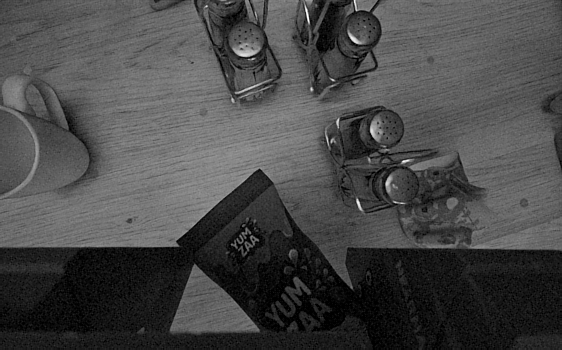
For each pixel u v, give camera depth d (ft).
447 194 1.121
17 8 1.109
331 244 1.217
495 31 1.292
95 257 0.212
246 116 1.188
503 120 1.292
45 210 1.115
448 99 1.269
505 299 0.173
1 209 1.100
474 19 1.283
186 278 0.445
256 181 0.511
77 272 0.192
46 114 1.117
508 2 1.299
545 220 1.308
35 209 1.111
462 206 1.039
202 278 1.168
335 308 0.403
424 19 1.261
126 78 1.146
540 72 1.311
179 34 1.165
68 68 1.126
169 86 1.161
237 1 0.784
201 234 0.497
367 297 0.383
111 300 0.234
